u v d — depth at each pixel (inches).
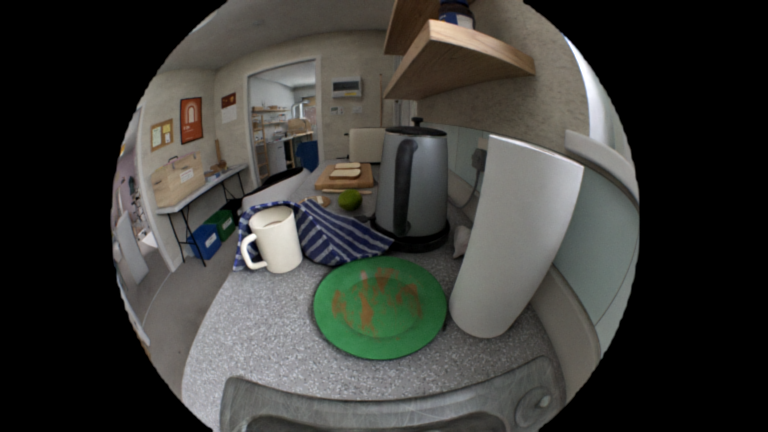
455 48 7.41
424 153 12.09
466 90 17.62
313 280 12.21
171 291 42.88
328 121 85.37
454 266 13.25
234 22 24.24
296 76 139.05
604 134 4.04
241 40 42.38
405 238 14.62
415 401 5.55
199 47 25.29
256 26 36.02
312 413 4.91
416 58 10.43
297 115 205.23
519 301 6.44
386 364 7.42
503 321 7.20
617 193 3.07
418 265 12.46
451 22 8.18
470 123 18.43
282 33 51.30
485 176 6.75
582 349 3.44
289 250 12.26
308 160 128.91
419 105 38.58
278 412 4.55
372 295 11.01
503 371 6.03
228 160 90.11
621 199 2.76
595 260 4.80
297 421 4.42
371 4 37.83
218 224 70.78
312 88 190.02
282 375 6.41
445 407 5.10
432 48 8.11
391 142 12.76
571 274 6.59
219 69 60.65
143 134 24.59
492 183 6.15
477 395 5.26
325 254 12.30
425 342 7.74
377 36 63.99
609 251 3.75
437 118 28.68
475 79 13.34
